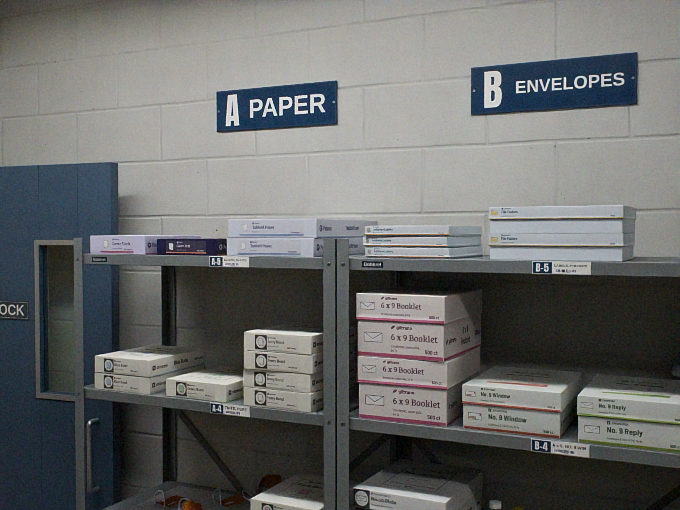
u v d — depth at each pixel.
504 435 1.921
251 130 2.749
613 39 2.224
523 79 2.328
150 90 2.936
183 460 2.912
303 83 2.647
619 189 2.227
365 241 2.078
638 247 2.209
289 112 2.672
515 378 2.062
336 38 2.599
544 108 2.304
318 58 2.629
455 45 2.424
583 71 2.253
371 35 2.544
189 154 2.866
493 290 2.391
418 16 2.473
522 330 2.356
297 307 2.687
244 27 2.752
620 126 2.222
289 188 2.689
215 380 2.351
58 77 3.132
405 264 2.022
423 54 2.469
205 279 2.849
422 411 2.022
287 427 2.716
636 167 2.206
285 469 2.723
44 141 3.173
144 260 2.388
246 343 2.248
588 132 2.260
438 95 2.451
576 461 2.297
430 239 1.998
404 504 2.047
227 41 2.783
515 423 1.926
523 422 1.918
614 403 1.813
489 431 1.955
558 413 1.881
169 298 2.913
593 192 2.258
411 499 2.038
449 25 2.430
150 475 2.981
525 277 2.348
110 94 3.019
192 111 2.856
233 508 2.620
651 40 2.181
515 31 2.343
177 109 2.885
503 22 2.358
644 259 1.953
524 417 1.916
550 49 2.300
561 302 2.304
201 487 2.845
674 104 2.160
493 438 1.933
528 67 2.321
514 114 2.350
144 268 2.969
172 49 2.888
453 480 2.176
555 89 2.288
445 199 2.450
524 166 2.341
